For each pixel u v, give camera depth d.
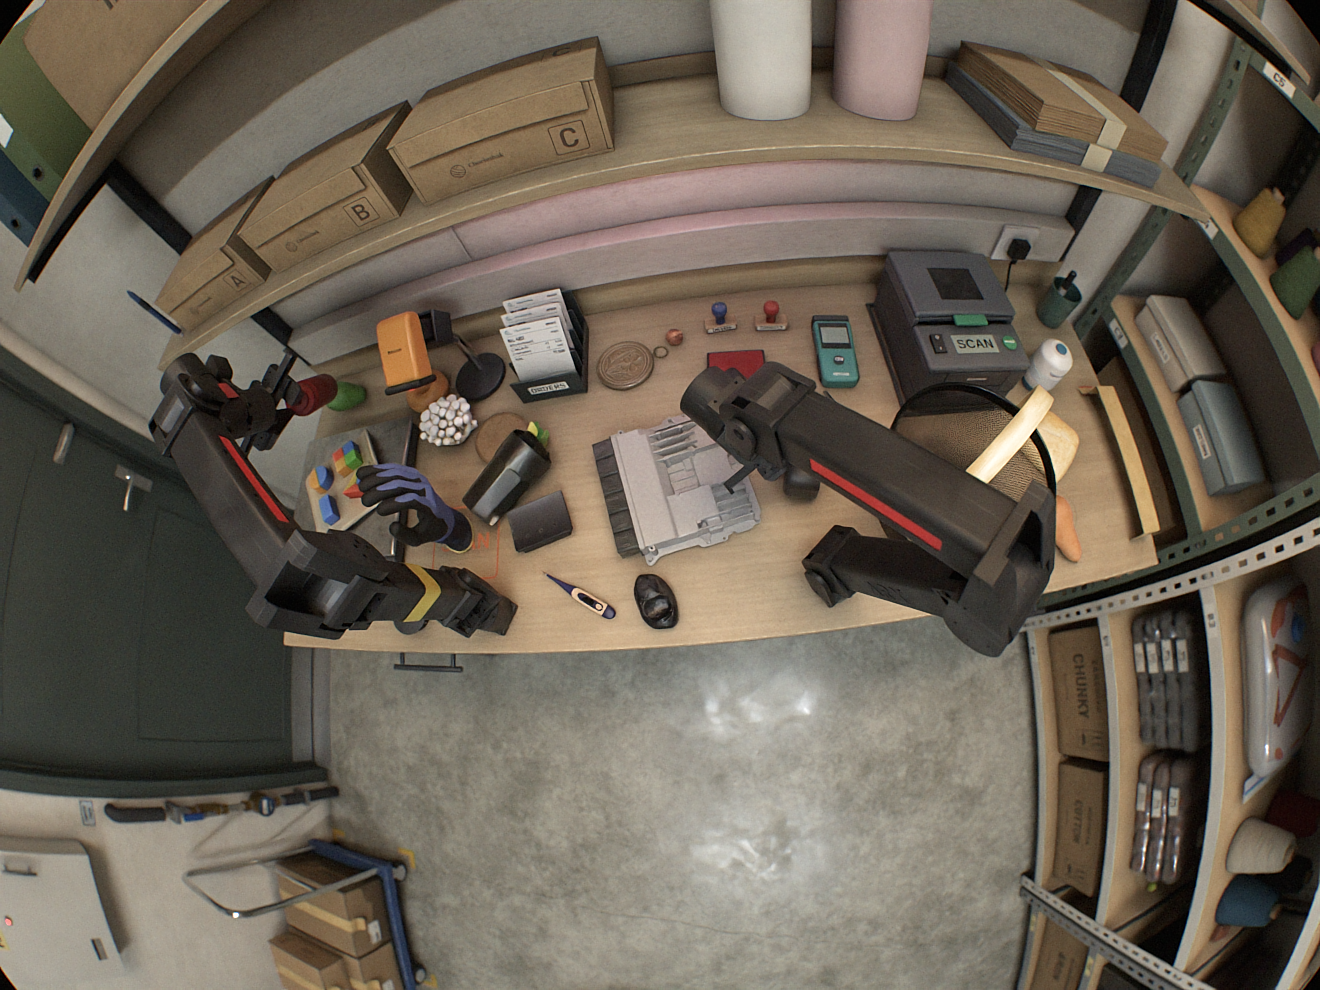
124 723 0.756
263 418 0.449
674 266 0.754
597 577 0.719
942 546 0.290
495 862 1.362
